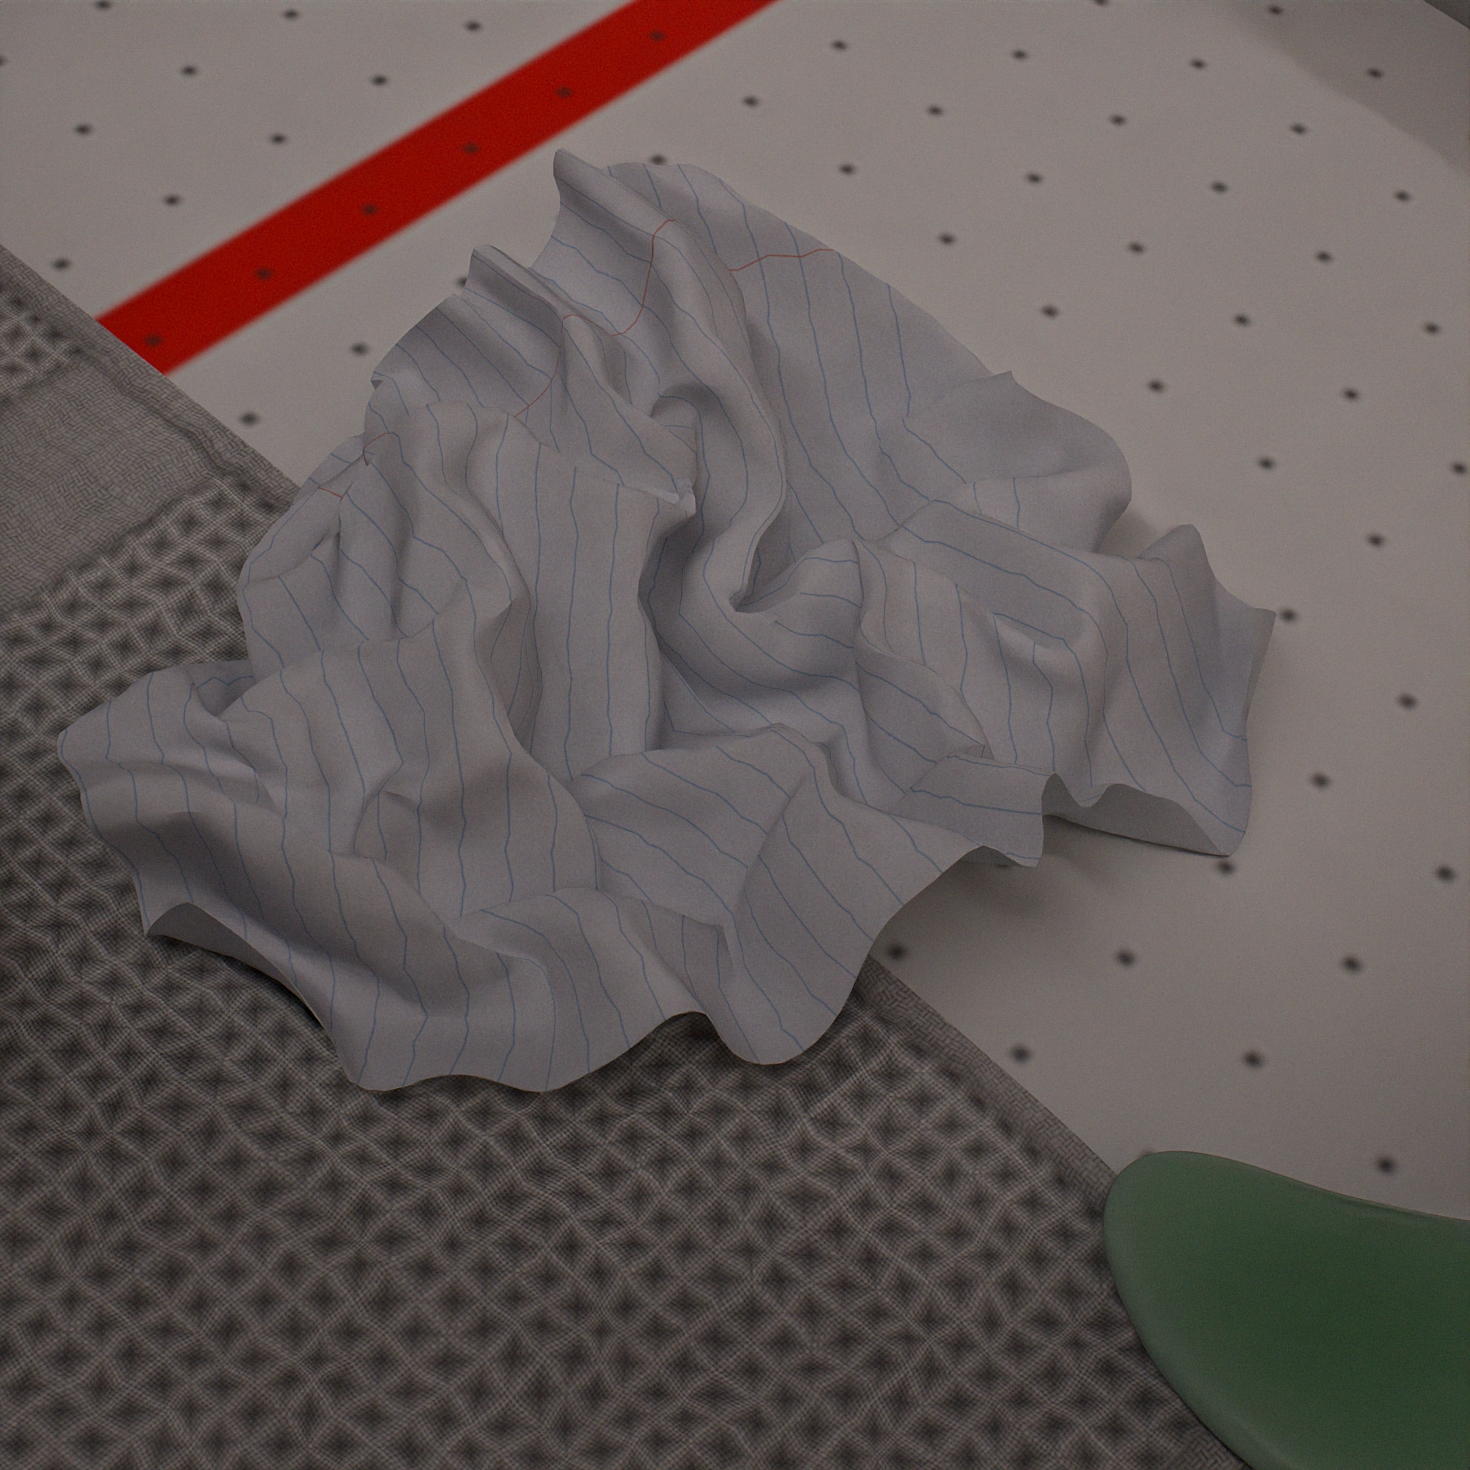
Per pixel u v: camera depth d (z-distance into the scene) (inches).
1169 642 24.17
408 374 25.67
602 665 23.69
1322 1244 21.49
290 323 26.49
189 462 25.28
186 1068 21.80
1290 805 24.24
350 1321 20.72
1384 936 23.55
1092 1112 22.36
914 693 23.16
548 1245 21.19
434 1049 21.91
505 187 27.76
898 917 23.26
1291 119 29.30
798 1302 21.10
